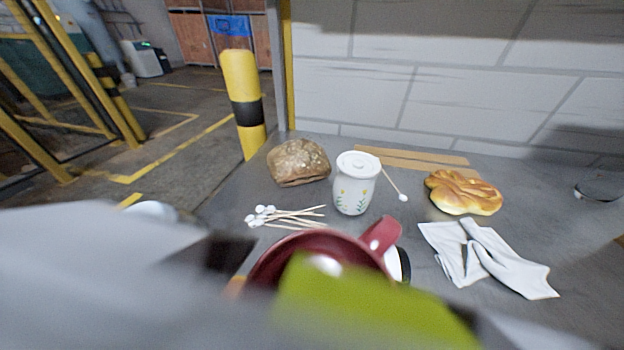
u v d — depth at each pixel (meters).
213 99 3.527
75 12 3.415
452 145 0.663
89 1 3.465
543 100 0.527
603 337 0.254
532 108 0.544
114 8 4.310
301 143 0.478
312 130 0.760
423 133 0.662
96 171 1.759
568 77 0.487
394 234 0.114
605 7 0.406
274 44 0.559
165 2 5.191
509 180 0.520
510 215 0.421
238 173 0.519
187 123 2.651
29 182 1.545
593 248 0.360
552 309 0.279
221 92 3.904
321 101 0.679
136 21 4.463
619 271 0.326
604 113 0.512
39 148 1.445
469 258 0.314
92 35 3.652
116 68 4.592
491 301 0.286
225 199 0.441
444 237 0.370
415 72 0.560
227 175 1.754
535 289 0.291
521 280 0.294
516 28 0.457
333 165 0.559
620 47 0.435
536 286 0.295
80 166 1.815
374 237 0.112
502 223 0.403
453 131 0.633
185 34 5.581
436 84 0.564
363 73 0.593
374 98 0.630
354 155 0.391
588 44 0.444
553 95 0.515
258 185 0.482
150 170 1.788
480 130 0.612
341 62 0.589
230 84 0.758
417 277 0.311
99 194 1.526
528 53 0.477
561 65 0.476
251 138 0.904
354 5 0.503
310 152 0.473
